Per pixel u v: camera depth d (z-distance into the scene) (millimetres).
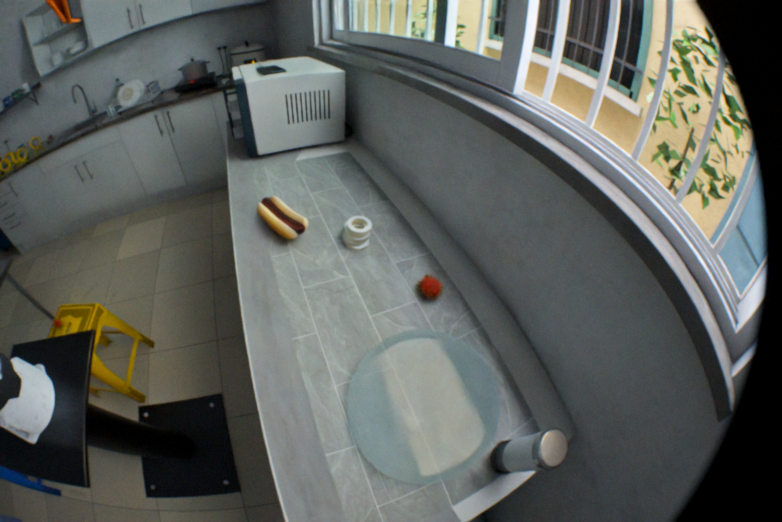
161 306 1411
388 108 676
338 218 622
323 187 714
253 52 1576
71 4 58
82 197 1759
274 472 281
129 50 1534
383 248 548
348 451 297
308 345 414
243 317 457
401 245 551
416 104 552
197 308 1397
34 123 1532
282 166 809
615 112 724
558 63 277
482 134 394
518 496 336
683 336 81
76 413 327
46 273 1641
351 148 874
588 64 734
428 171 591
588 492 157
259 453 887
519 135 289
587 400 228
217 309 1389
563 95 1044
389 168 776
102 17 1087
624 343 177
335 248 557
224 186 2216
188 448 836
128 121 1523
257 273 525
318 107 781
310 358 398
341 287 488
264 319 453
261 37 1817
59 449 268
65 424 307
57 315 851
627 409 147
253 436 938
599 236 219
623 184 181
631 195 172
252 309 468
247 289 499
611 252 202
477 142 412
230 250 1691
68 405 335
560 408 271
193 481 777
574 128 246
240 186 748
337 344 412
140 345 1235
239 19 1657
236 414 1006
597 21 516
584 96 895
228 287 1489
